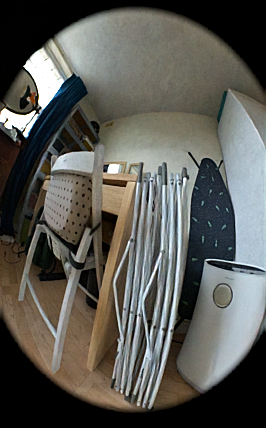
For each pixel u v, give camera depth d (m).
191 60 0.510
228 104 0.487
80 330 0.327
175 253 0.221
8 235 0.456
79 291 0.644
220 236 0.518
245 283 0.174
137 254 0.246
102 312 0.232
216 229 0.545
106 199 0.359
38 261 0.522
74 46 0.444
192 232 0.598
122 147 1.292
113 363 0.226
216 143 0.853
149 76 0.877
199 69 0.553
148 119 1.337
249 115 0.269
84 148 1.280
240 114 0.357
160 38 0.411
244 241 0.379
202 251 0.531
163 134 1.132
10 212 0.520
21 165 0.577
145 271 0.227
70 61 0.631
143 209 0.276
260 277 0.133
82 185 0.292
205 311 0.263
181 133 1.050
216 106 0.814
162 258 0.214
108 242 0.869
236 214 0.514
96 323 0.223
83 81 0.992
